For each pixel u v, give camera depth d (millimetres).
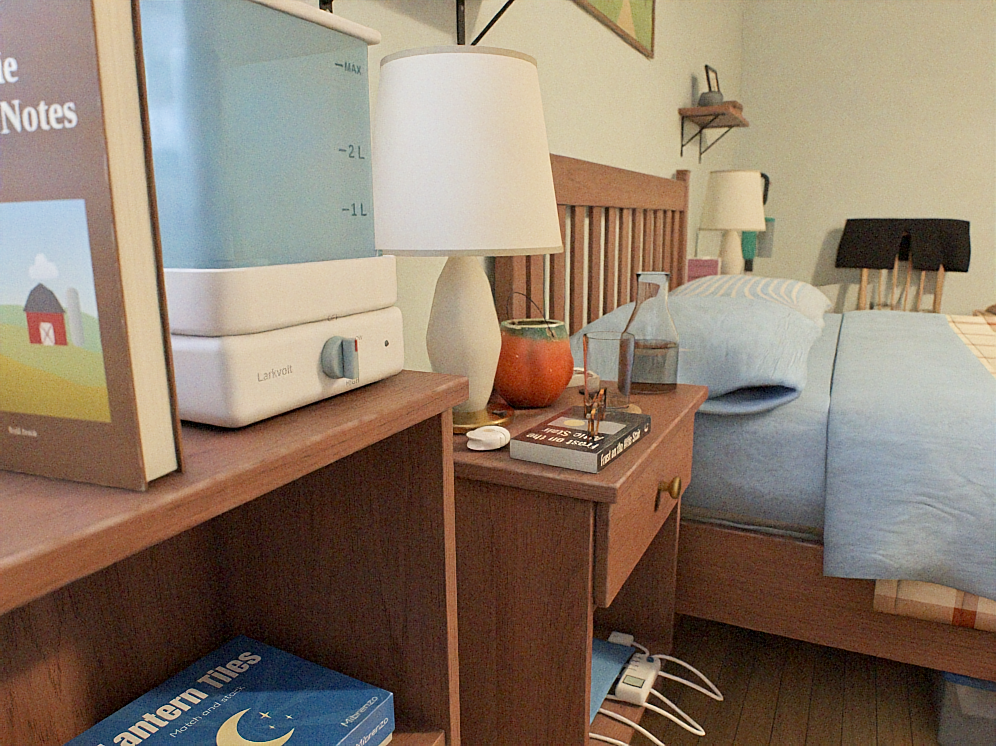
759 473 1177
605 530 772
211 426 447
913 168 3380
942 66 3241
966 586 1002
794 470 1149
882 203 3472
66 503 323
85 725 636
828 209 3588
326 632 708
